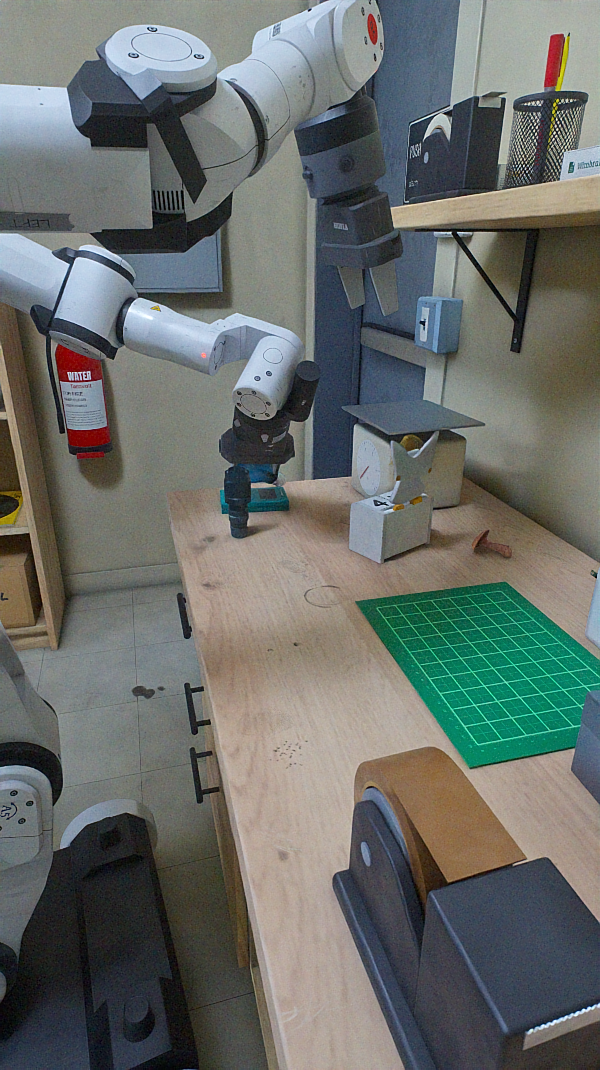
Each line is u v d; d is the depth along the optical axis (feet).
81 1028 3.298
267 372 2.744
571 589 2.838
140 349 2.898
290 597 2.763
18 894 3.108
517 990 0.938
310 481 4.162
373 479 3.691
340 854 1.593
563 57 2.520
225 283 7.421
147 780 5.516
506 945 0.996
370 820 1.308
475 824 1.197
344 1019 1.261
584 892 1.508
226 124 1.583
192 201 1.685
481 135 2.854
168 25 6.364
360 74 1.978
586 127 2.997
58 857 4.191
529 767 1.862
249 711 2.079
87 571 8.407
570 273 3.182
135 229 1.625
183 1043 3.159
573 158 2.153
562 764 1.875
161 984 3.354
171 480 8.200
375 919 1.349
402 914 1.196
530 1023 0.901
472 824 1.197
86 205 1.499
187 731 6.070
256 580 2.906
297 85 1.832
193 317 7.479
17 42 6.132
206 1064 3.639
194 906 4.474
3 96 1.403
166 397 7.766
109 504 8.120
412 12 5.654
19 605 7.013
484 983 0.946
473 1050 0.987
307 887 1.512
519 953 0.985
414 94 5.750
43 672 6.920
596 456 3.127
